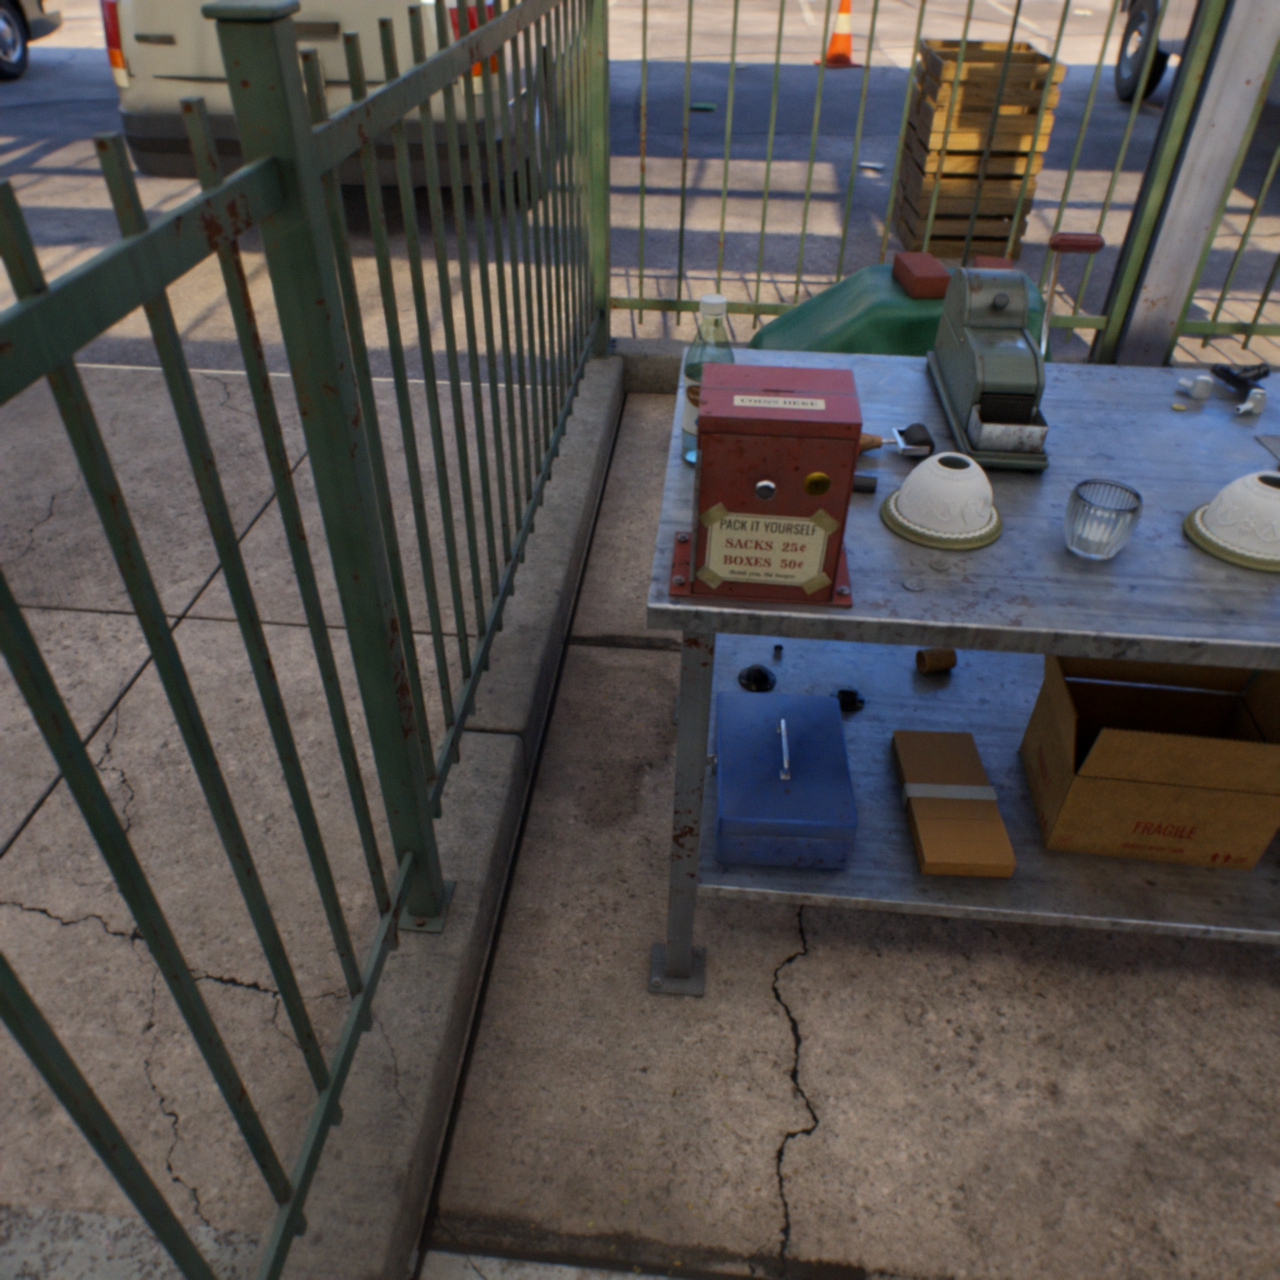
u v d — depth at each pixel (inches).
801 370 41.31
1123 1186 53.36
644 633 91.32
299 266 36.04
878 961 64.20
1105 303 130.49
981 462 51.98
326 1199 47.70
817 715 62.54
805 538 40.84
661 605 42.81
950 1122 56.01
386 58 45.35
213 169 30.24
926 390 60.48
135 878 28.53
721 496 40.02
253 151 33.72
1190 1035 60.29
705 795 62.46
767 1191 53.02
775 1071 58.30
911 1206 52.48
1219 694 60.91
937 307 97.57
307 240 35.42
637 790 75.88
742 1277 49.96
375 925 60.10
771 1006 61.61
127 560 27.36
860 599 43.21
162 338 28.46
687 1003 61.73
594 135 113.22
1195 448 54.70
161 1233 31.82
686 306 128.68
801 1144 54.98
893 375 62.22
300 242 35.49
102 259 24.88
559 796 75.33
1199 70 106.68
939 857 57.06
